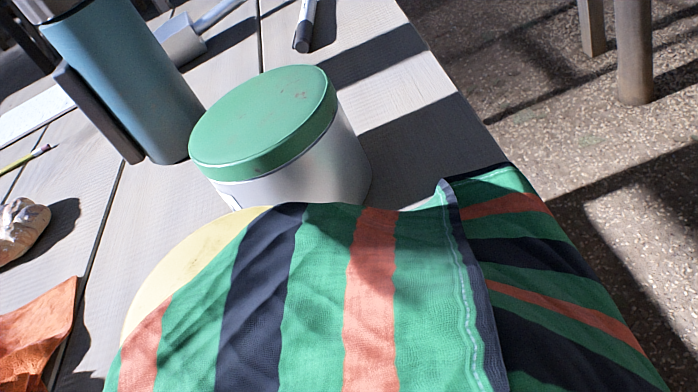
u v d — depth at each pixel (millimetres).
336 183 304
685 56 1448
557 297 207
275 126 282
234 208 315
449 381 140
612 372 160
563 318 183
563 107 1504
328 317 172
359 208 248
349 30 526
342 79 458
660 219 1125
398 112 386
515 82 1681
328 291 181
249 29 652
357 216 235
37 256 456
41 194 552
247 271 198
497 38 1912
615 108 1417
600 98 1468
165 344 188
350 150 312
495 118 1593
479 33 1989
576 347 161
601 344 177
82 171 550
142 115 434
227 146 288
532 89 1620
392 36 478
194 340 185
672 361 917
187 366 179
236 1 643
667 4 1648
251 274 197
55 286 402
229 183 292
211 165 284
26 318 386
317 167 291
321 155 290
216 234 233
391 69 435
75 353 340
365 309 169
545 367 143
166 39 616
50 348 334
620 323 209
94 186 510
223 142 293
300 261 195
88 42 389
